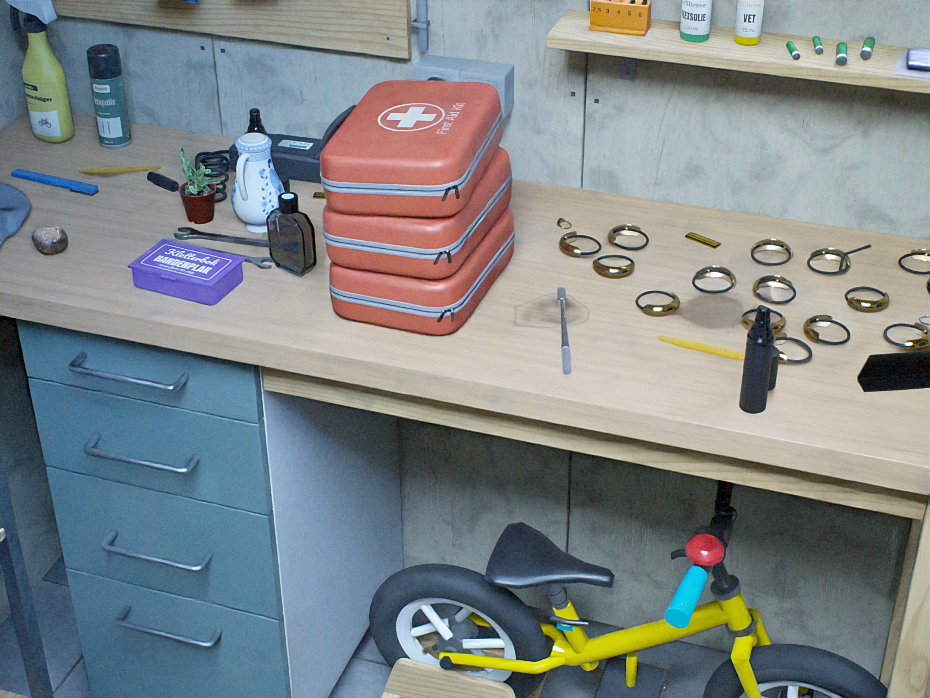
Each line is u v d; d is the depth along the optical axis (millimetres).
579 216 2183
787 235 2131
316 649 2395
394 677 2518
